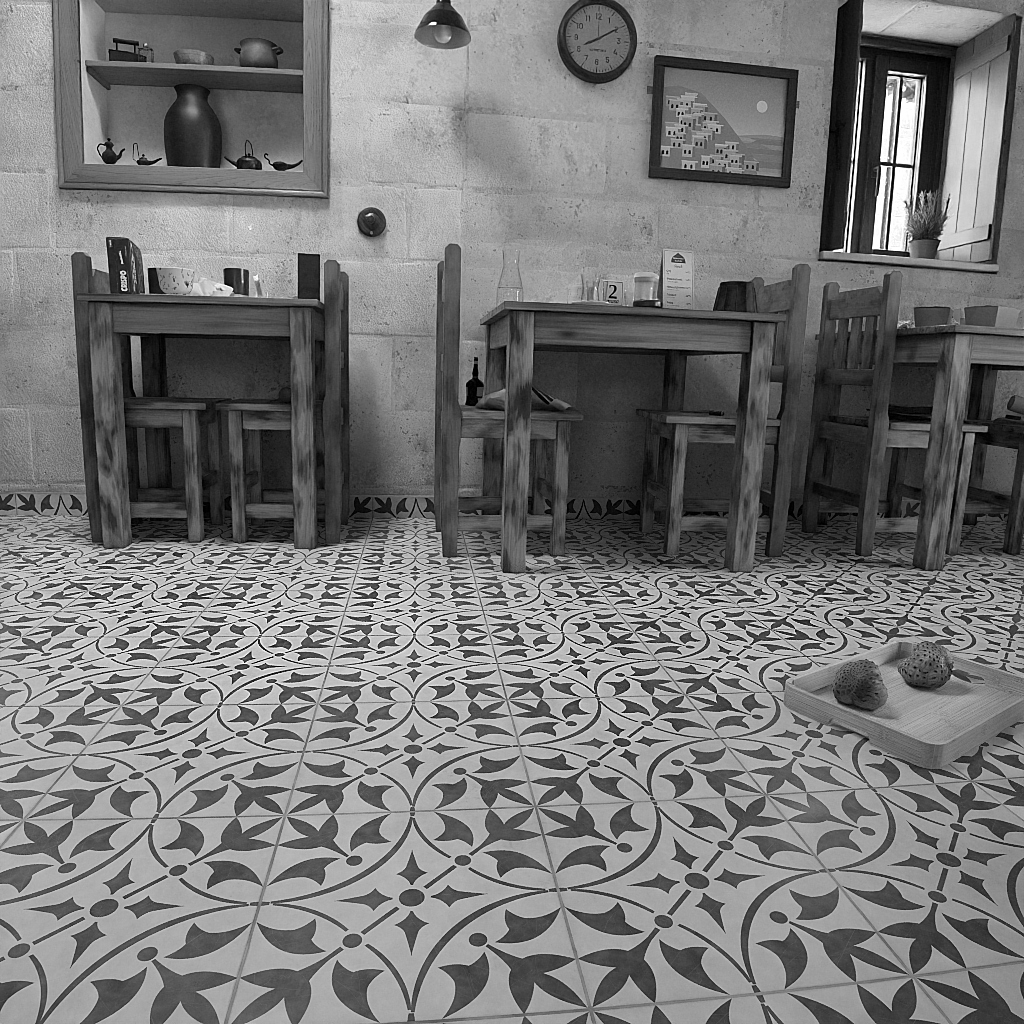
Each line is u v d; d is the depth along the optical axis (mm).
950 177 3128
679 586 2041
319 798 987
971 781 1066
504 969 709
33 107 2442
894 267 2913
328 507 2381
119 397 2198
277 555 2236
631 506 2954
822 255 2849
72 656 1422
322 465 2684
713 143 2720
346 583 1973
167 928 742
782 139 2747
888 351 2324
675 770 1087
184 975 683
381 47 2540
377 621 1688
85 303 2179
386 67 2555
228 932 741
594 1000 674
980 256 2944
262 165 2766
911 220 3054
